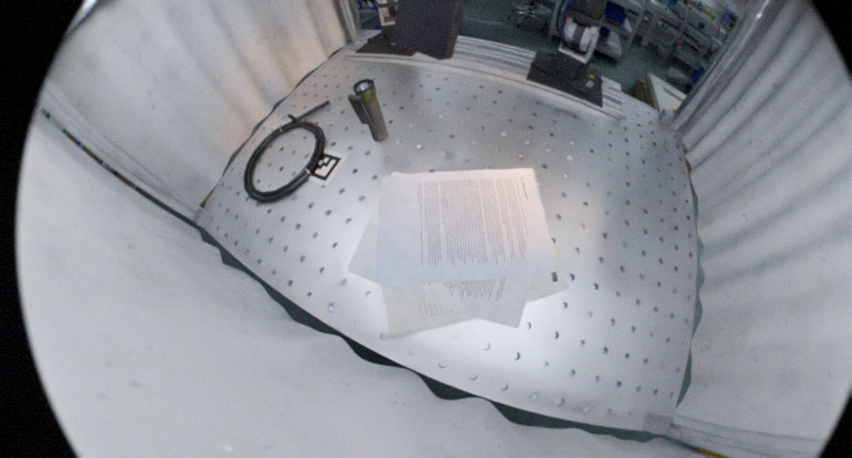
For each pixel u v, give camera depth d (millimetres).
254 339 175
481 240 408
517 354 350
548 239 404
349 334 356
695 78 1658
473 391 321
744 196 262
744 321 208
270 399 114
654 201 433
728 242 301
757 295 199
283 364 181
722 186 343
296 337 249
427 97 551
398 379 268
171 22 169
